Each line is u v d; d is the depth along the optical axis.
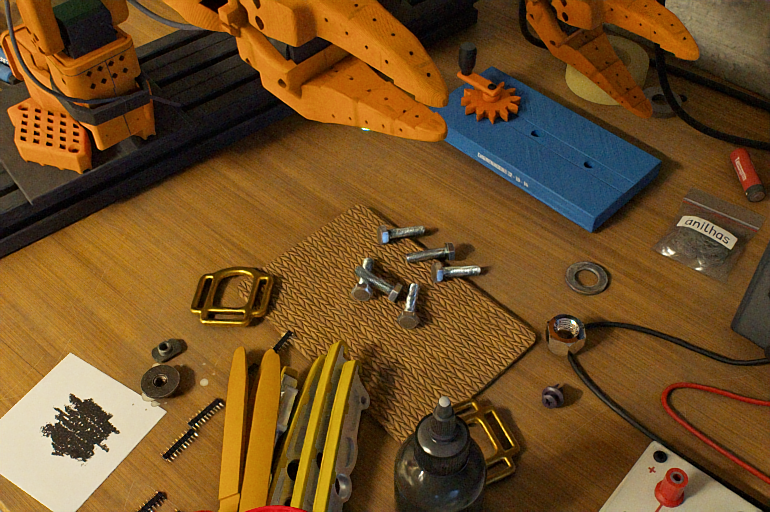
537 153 0.695
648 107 0.532
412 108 0.338
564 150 0.697
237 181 0.708
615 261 0.646
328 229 0.666
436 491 0.429
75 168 0.645
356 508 0.522
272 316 0.612
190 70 0.744
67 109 0.600
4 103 0.705
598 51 0.541
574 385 0.576
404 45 0.314
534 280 0.635
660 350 0.593
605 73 0.537
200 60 0.748
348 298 0.621
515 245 0.658
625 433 0.552
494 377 0.577
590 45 0.541
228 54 0.759
